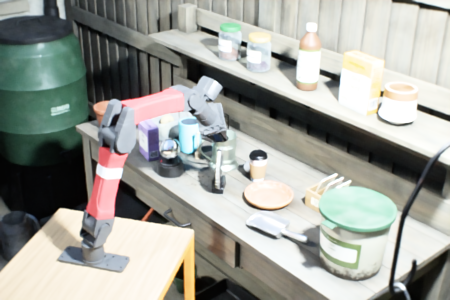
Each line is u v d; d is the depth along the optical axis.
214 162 2.244
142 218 3.490
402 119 1.817
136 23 3.156
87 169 2.626
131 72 3.339
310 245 1.842
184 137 2.320
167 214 2.175
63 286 1.684
